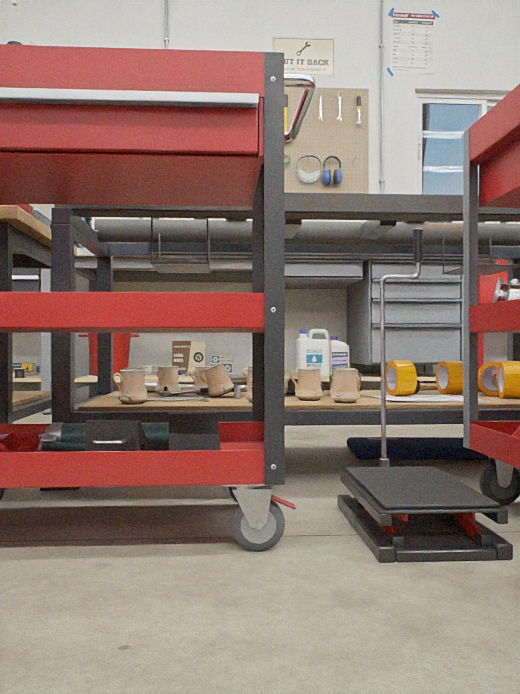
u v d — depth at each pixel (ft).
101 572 3.529
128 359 12.819
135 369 6.666
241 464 3.763
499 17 14.299
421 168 14.437
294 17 14.023
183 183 4.415
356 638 2.731
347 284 12.895
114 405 5.878
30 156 3.784
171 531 4.308
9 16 13.656
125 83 3.720
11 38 13.659
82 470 3.708
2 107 3.672
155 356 13.849
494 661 2.531
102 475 3.715
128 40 13.807
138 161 3.888
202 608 3.044
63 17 13.724
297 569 3.575
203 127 3.741
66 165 3.973
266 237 3.764
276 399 3.768
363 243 7.112
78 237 6.316
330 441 8.361
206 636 2.751
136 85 3.724
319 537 4.171
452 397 6.601
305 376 6.351
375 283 11.798
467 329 5.104
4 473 3.681
